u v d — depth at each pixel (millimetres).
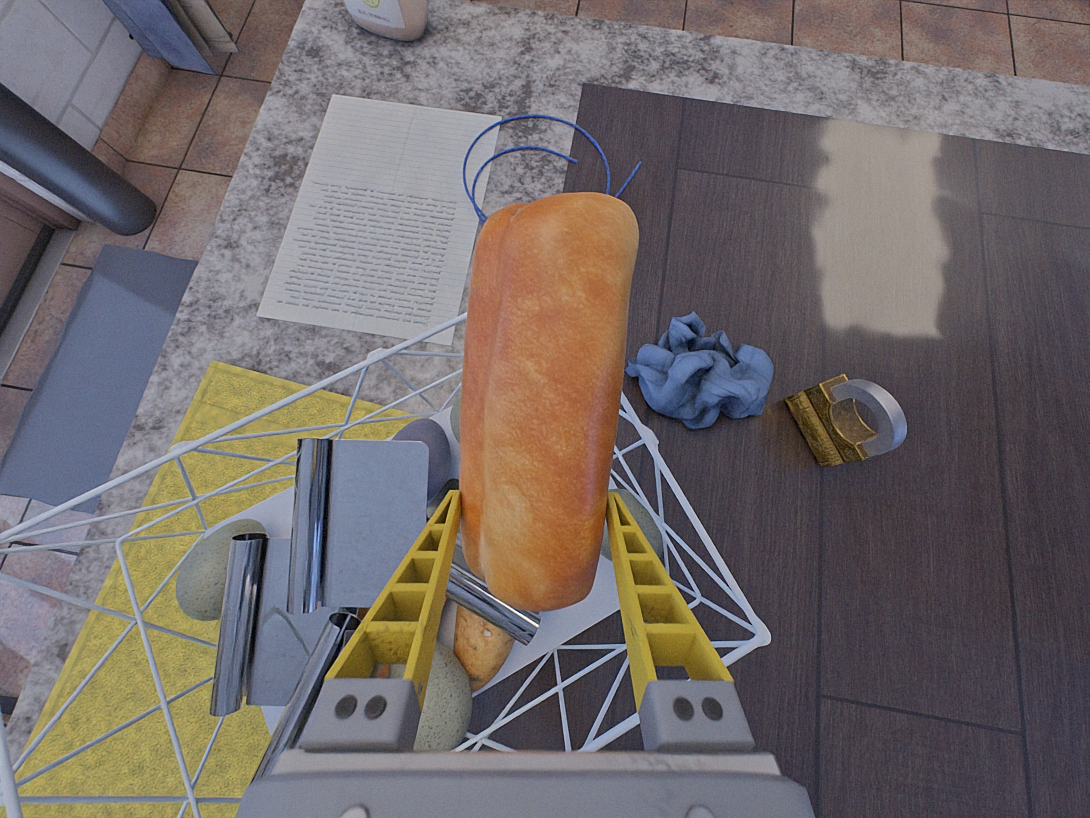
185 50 1422
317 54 528
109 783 342
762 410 409
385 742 89
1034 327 444
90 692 357
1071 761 352
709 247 464
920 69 527
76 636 371
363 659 110
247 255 461
